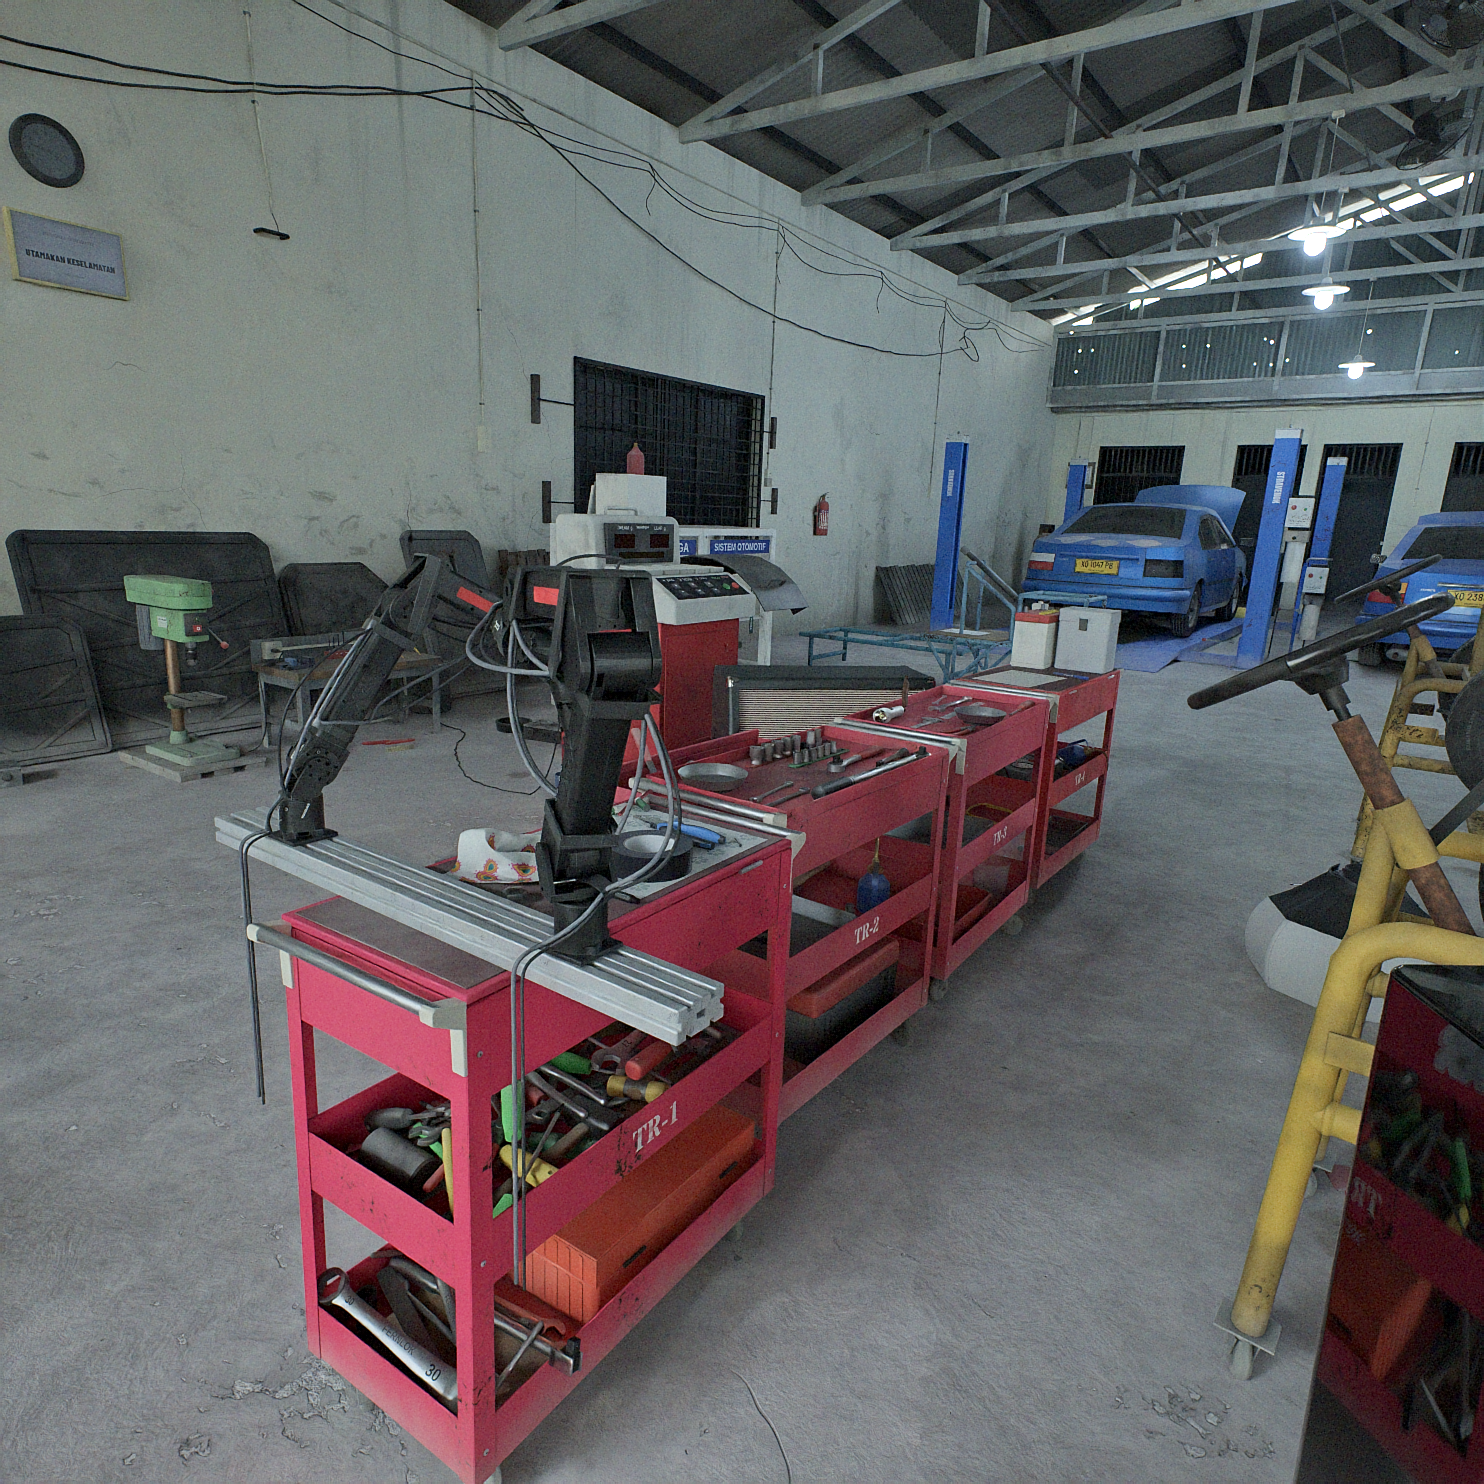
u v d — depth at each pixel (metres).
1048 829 3.919
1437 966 0.526
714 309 8.666
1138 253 12.854
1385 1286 0.514
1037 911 3.398
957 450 10.566
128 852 3.611
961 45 7.779
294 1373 1.525
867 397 11.080
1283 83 9.441
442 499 6.680
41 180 4.617
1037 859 3.307
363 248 5.942
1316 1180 2.069
